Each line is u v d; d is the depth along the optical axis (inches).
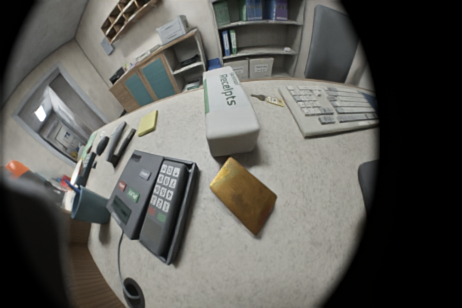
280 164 4.78
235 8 29.38
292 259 1.98
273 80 8.30
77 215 4.60
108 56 57.45
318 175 3.01
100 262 5.07
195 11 35.65
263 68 40.47
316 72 10.15
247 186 4.44
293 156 4.50
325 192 2.32
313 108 4.20
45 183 7.08
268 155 5.43
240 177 4.82
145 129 11.61
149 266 4.47
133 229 4.77
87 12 25.86
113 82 66.56
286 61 36.43
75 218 4.46
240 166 5.10
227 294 2.48
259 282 2.22
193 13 36.64
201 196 6.04
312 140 4.04
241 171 4.95
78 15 22.76
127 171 8.03
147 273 4.20
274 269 2.24
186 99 12.17
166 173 6.15
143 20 40.10
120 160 11.59
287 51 28.44
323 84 4.73
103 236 6.67
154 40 50.63
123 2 26.57
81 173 14.01
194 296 2.87
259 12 21.83
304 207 2.89
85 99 60.04
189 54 56.03
